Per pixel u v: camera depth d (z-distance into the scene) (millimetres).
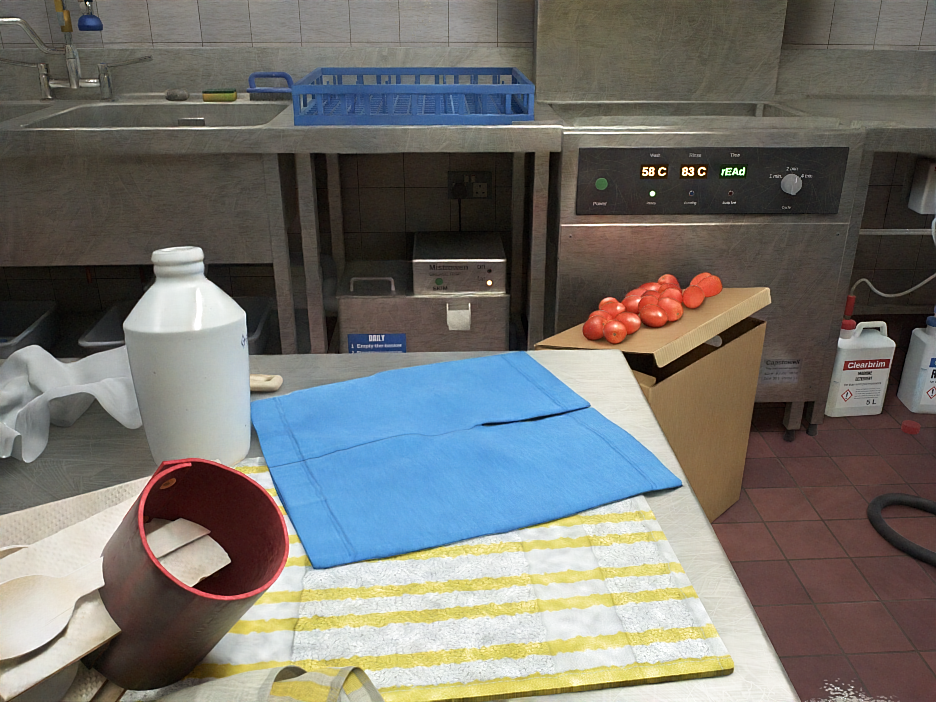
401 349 2461
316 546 507
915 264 2975
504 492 562
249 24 2541
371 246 2845
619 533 528
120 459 615
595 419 666
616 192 2076
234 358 575
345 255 2853
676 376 1701
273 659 427
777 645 1687
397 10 2547
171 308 551
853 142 2063
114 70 2552
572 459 603
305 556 505
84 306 2878
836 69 2662
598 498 556
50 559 369
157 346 548
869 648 1679
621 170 2054
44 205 2078
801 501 2164
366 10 2542
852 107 2488
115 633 366
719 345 2266
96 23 2279
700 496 1972
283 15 2535
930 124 2187
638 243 2137
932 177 2229
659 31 2515
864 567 1916
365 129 2006
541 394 708
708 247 2151
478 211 2815
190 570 408
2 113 2481
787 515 2106
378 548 506
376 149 2026
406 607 464
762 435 2483
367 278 2415
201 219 2113
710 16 2505
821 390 2409
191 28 2536
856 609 1786
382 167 2738
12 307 2589
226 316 567
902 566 1919
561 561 502
